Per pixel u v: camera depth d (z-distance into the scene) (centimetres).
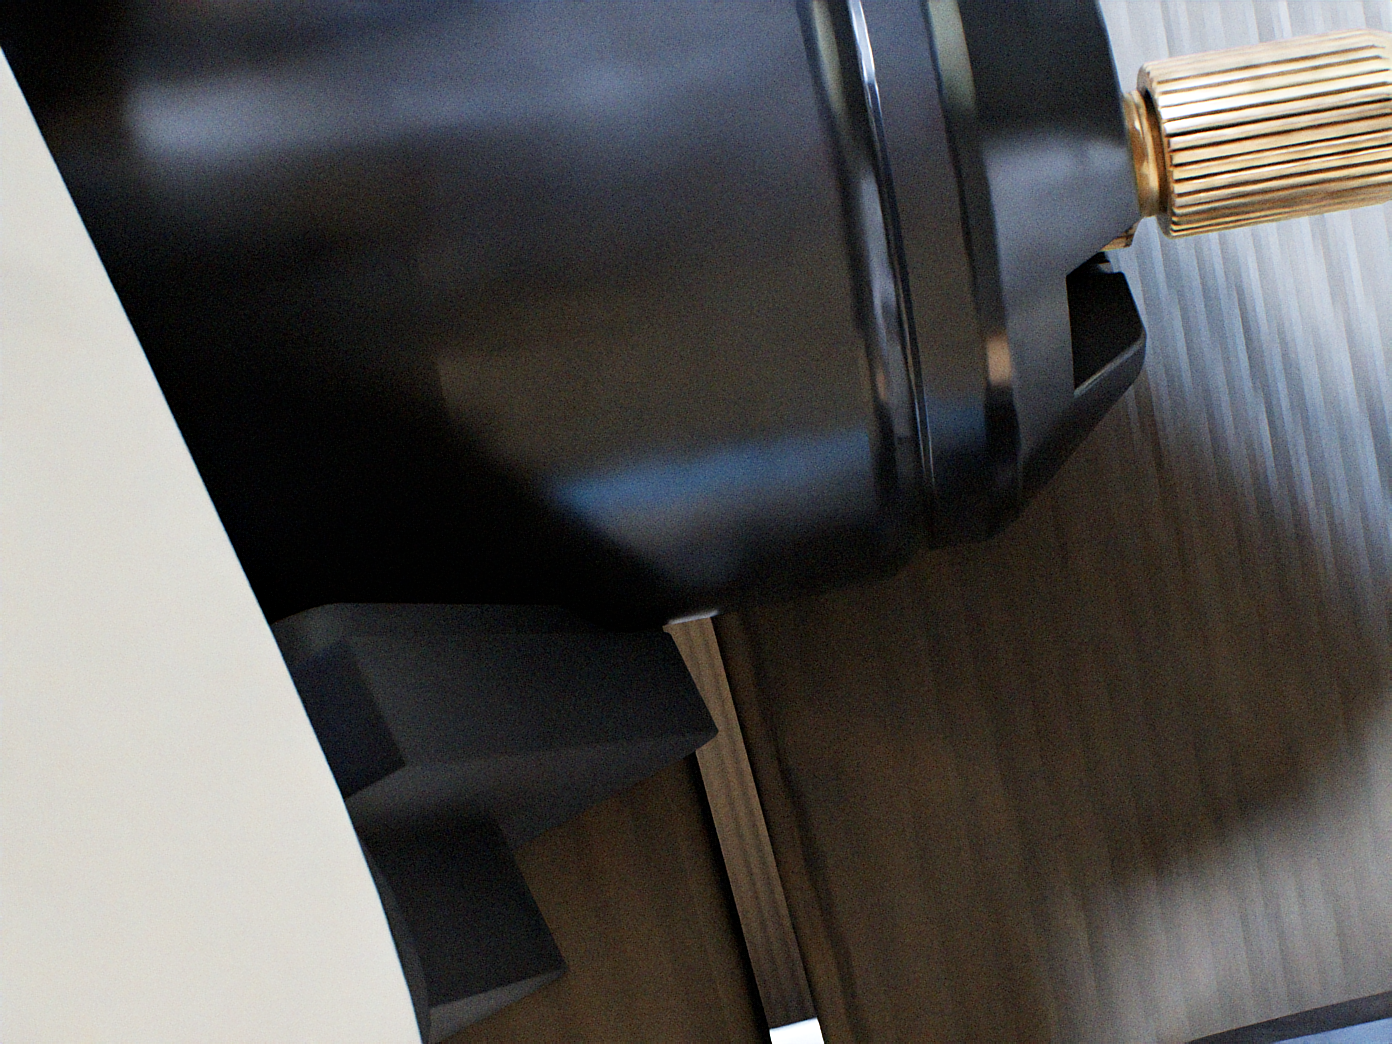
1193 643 16.3
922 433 13.6
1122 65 16.4
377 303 13.0
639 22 13.0
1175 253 16.4
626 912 16.3
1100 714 16.3
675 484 13.5
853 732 16.3
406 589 13.7
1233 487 16.3
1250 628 16.3
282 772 7.4
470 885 13.5
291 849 7.2
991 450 13.7
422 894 13.0
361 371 13.0
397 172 12.9
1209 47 16.4
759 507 13.6
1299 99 14.3
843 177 13.0
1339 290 16.3
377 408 13.1
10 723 6.4
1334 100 14.2
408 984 11.1
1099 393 14.2
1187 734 16.2
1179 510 16.3
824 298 13.1
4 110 7.6
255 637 7.6
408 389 13.1
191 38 13.2
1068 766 16.3
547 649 13.2
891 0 13.1
